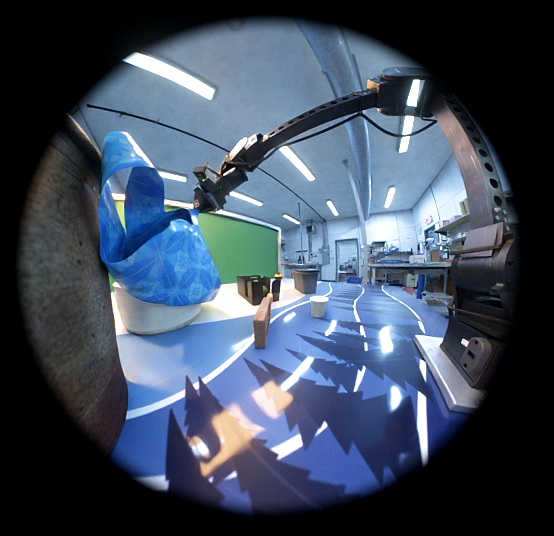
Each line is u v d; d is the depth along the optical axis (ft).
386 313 0.773
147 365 0.267
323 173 6.403
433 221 3.749
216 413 0.178
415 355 0.230
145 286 0.317
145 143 2.125
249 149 0.603
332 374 0.344
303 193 9.630
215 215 2.742
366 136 2.094
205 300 0.814
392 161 3.178
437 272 1.854
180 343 0.521
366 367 0.317
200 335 0.666
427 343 0.221
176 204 1.888
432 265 1.824
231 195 9.875
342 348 0.511
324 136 3.345
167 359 0.358
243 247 3.458
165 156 3.511
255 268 3.808
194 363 0.396
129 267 0.212
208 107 1.759
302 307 1.328
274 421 0.170
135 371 0.203
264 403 0.241
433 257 2.345
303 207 12.671
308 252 19.091
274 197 10.715
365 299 1.307
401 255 8.474
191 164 4.898
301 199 10.118
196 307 0.899
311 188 8.633
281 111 2.313
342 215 13.387
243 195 9.759
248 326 0.891
